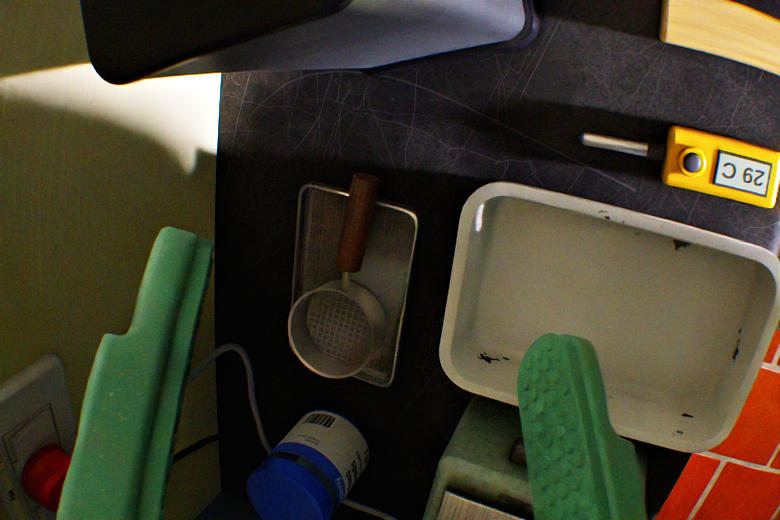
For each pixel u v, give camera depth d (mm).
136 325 89
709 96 312
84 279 367
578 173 364
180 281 96
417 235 411
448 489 377
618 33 322
